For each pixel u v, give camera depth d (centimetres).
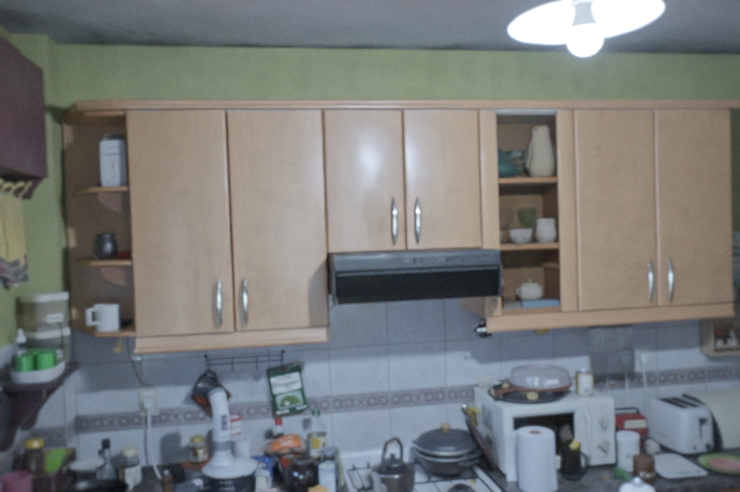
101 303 261.8
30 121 197.2
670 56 304.8
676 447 274.2
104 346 263.7
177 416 269.2
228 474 234.1
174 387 268.8
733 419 282.8
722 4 235.4
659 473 251.7
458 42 274.3
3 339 224.1
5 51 178.8
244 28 245.6
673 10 240.5
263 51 272.6
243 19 234.9
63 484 229.1
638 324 304.3
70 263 259.5
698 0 230.1
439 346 287.9
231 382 272.7
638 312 272.8
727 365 312.9
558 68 295.3
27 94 195.4
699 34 273.9
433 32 258.6
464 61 287.6
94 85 261.4
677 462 260.8
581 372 268.8
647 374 305.7
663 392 307.4
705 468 258.5
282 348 276.1
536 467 239.0
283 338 247.5
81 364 262.5
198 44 264.8
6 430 207.0
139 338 238.5
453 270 237.8
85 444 263.3
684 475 247.8
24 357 210.8
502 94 291.0
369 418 283.3
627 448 258.2
